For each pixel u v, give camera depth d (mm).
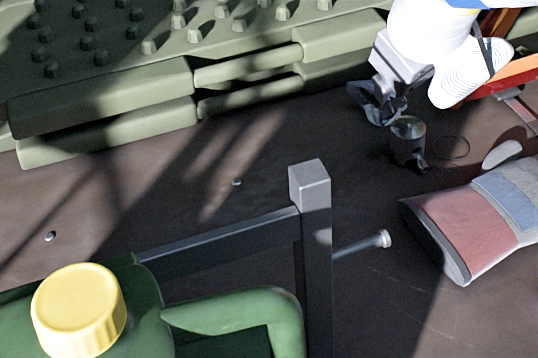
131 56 942
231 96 949
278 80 970
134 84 894
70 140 896
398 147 856
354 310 716
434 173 858
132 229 815
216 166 888
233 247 541
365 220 807
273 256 774
